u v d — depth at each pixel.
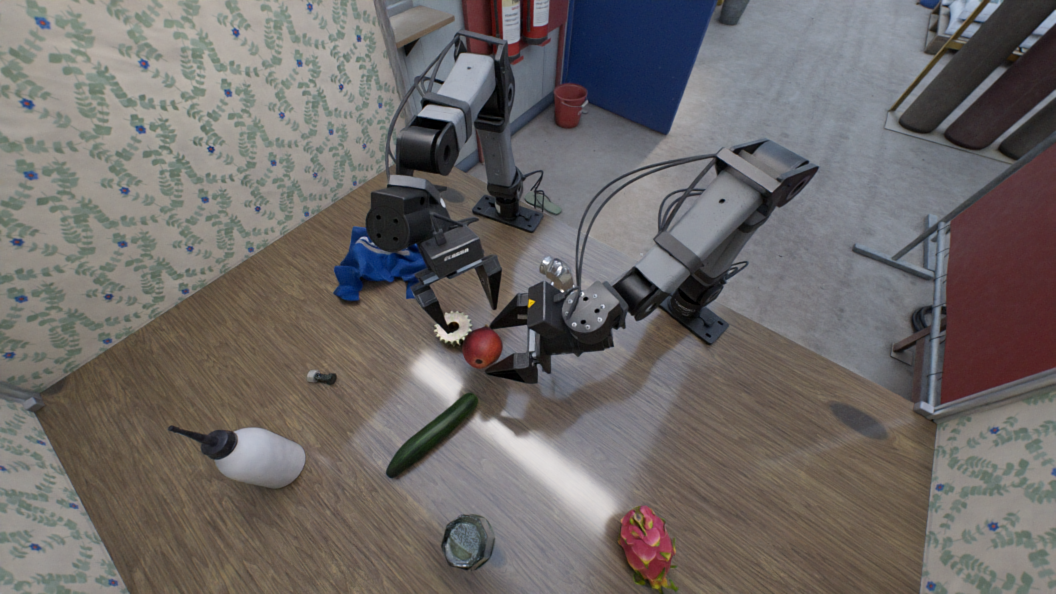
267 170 0.853
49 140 0.574
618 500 0.611
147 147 0.668
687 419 0.687
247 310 0.831
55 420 0.691
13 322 0.643
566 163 2.469
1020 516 0.482
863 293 1.844
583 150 2.553
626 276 0.540
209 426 0.683
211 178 0.772
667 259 0.512
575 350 0.537
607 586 0.547
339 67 0.867
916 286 1.868
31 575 0.463
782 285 1.875
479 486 0.624
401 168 0.490
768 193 0.443
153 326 0.808
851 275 1.910
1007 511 0.499
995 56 2.220
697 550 0.571
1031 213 1.261
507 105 0.649
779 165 0.480
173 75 0.648
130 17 0.577
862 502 0.608
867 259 1.972
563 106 2.565
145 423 0.687
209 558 0.568
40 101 0.548
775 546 0.574
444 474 0.635
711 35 3.655
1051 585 0.418
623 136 2.649
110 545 0.578
